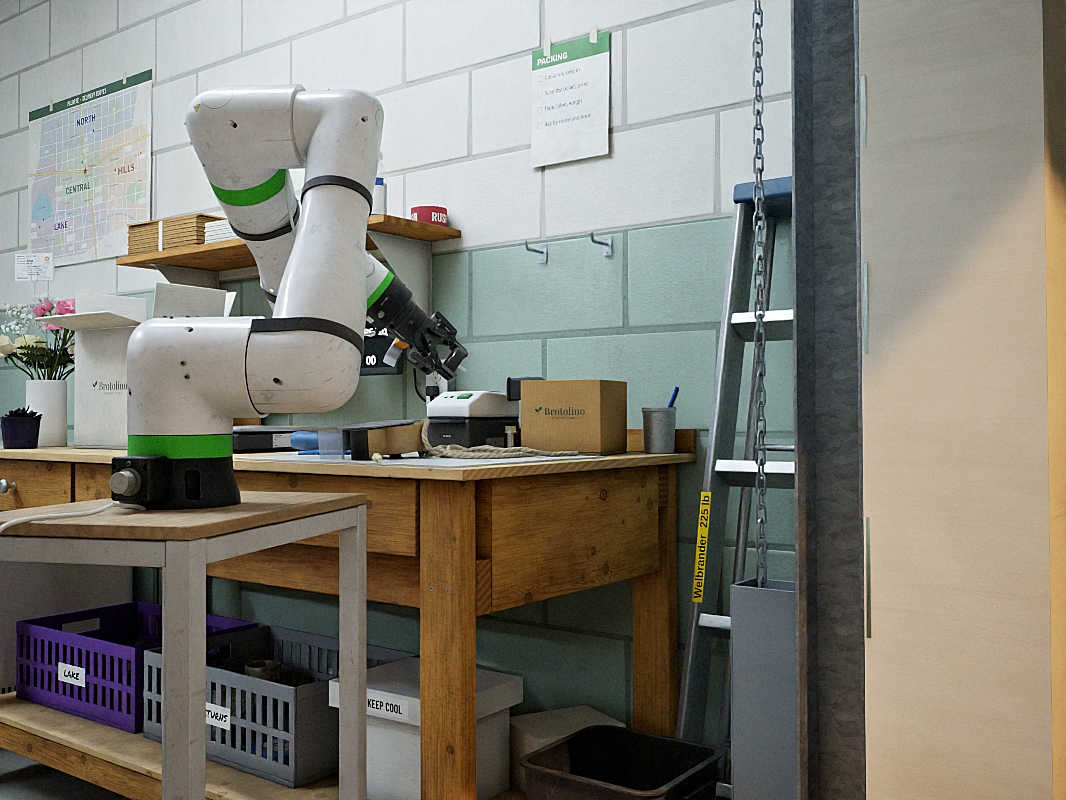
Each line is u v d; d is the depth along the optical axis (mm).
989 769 1128
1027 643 1107
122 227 3456
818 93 1329
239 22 3104
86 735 2384
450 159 2582
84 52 3629
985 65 1140
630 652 2247
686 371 2173
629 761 1755
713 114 2143
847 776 1294
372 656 2413
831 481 1312
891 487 1196
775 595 1414
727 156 2121
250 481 1899
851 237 1300
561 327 2369
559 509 1805
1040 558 1100
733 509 2103
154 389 1323
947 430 1160
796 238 1283
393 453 1826
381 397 2719
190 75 3251
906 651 1184
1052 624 1101
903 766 1184
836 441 1309
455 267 2567
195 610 1125
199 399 1332
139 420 1330
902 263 1192
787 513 2033
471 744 1607
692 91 2172
